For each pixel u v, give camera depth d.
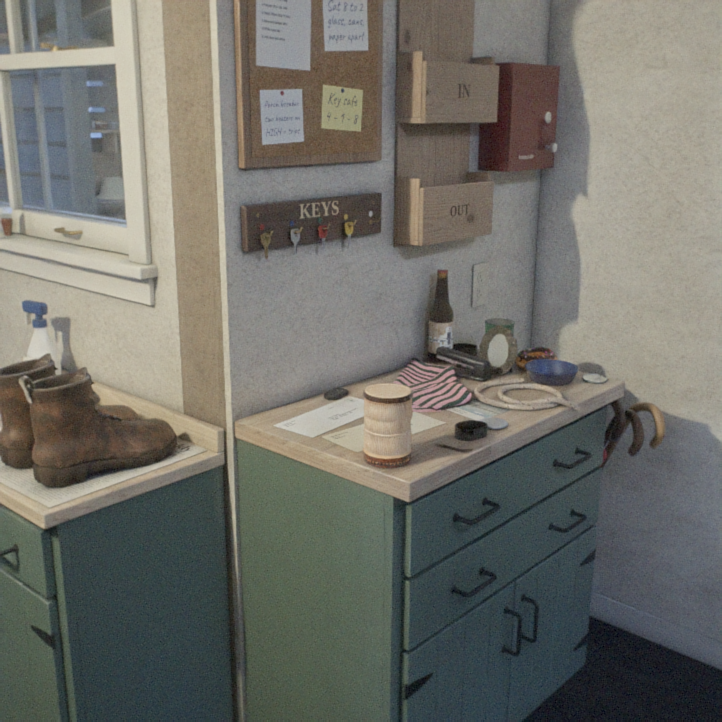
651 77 2.230
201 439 1.844
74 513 1.587
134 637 1.755
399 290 2.123
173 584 1.805
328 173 1.872
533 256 2.548
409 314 2.169
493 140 2.216
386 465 1.563
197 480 1.800
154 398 1.974
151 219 1.845
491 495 1.756
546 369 2.122
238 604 1.917
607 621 2.639
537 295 2.581
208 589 1.880
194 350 1.836
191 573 1.836
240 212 1.715
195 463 1.776
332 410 1.860
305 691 1.832
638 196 2.315
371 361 2.095
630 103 2.280
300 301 1.882
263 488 1.789
